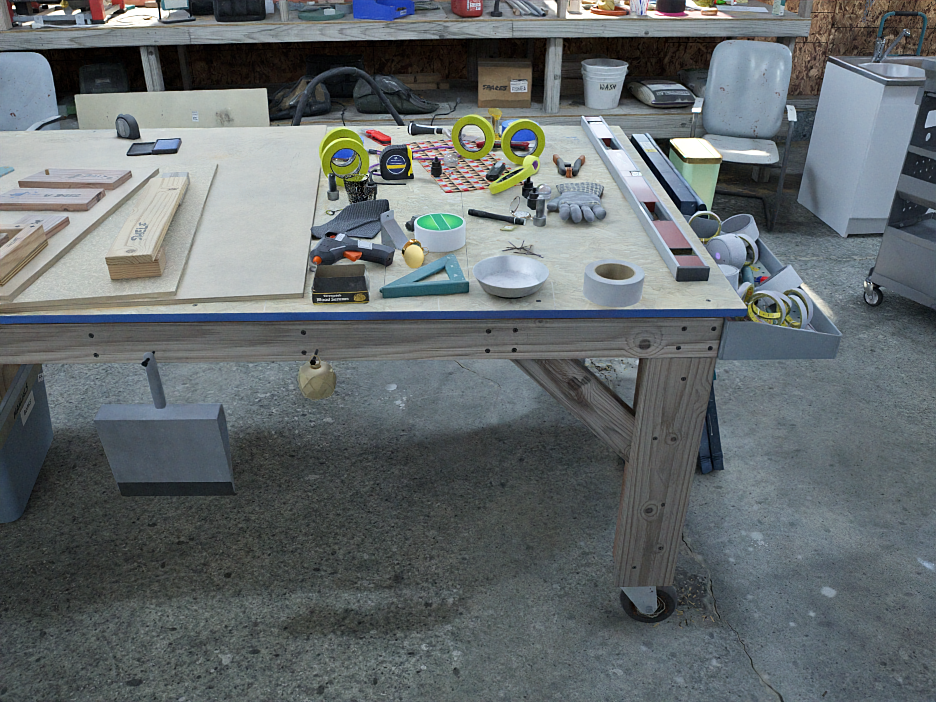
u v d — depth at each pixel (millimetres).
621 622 2073
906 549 2295
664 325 1554
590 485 2542
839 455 2674
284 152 2325
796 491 2517
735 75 4474
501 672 1941
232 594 2148
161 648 1992
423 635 2036
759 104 4479
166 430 1573
